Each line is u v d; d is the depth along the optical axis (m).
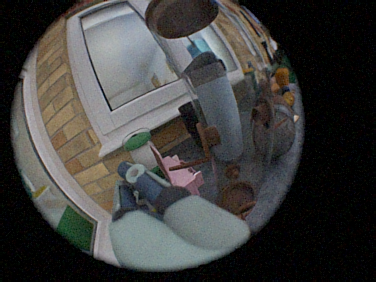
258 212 0.052
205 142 0.064
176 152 0.379
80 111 0.341
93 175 0.371
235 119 0.156
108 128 0.399
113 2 0.271
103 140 0.414
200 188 0.181
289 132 0.061
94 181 0.377
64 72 0.281
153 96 0.427
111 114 0.396
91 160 0.363
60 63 0.263
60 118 0.307
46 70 0.237
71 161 0.337
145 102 0.423
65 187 0.296
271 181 0.076
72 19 0.212
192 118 0.276
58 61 0.255
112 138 0.423
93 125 0.396
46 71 0.238
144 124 0.427
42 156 0.242
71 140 0.334
